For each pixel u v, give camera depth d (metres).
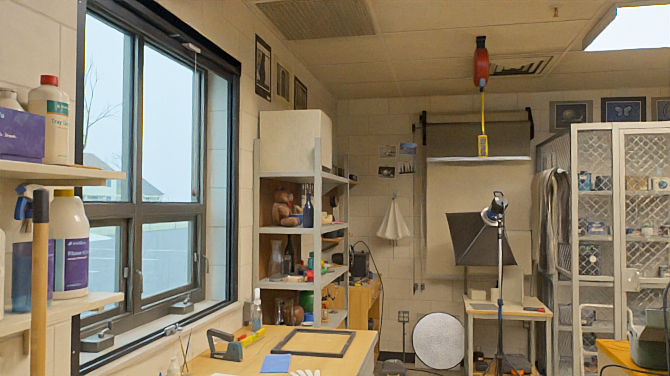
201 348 2.124
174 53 2.280
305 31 3.002
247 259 2.639
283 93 3.255
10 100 1.092
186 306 2.232
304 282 2.714
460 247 3.926
